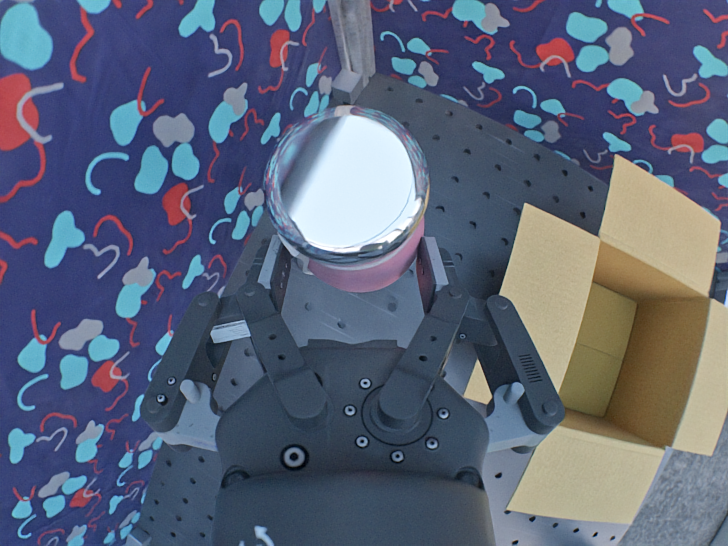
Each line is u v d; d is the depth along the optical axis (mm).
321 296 489
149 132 232
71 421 253
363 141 101
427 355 107
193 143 292
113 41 152
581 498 279
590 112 363
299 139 101
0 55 81
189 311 122
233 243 464
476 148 499
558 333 295
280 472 81
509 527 431
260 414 94
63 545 244
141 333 339
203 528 458
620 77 281
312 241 100
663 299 382
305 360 110
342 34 405
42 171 152
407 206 100
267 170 103
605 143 397
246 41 275
